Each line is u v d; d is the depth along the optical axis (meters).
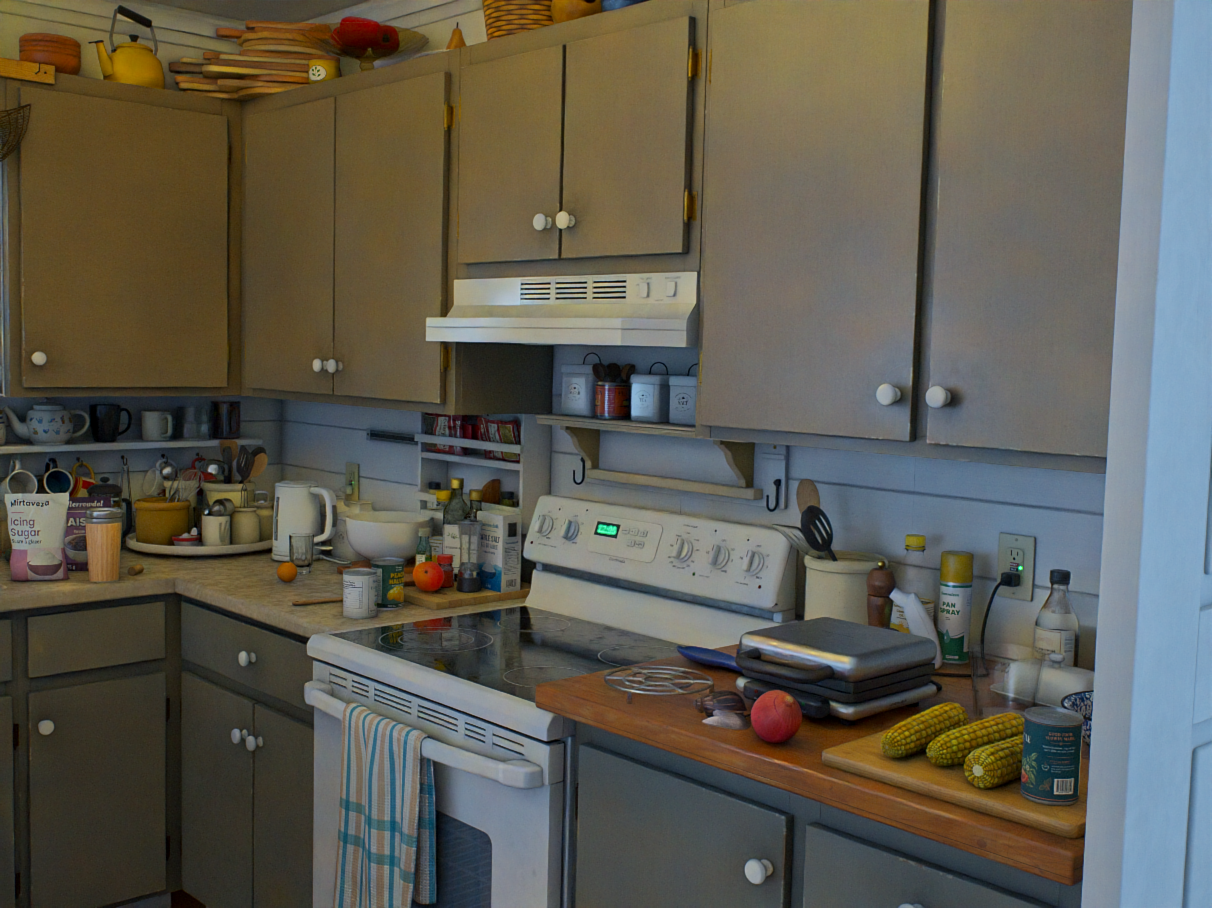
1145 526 1.058
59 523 3.259
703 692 2.105
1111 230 1.864
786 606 2.565
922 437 2.127
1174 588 1.100
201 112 3.654
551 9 2.803
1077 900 1.553
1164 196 1.035
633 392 2.892
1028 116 1.950
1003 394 1.997
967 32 2.018
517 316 2.825
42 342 3.392
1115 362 1.069
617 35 2.579
